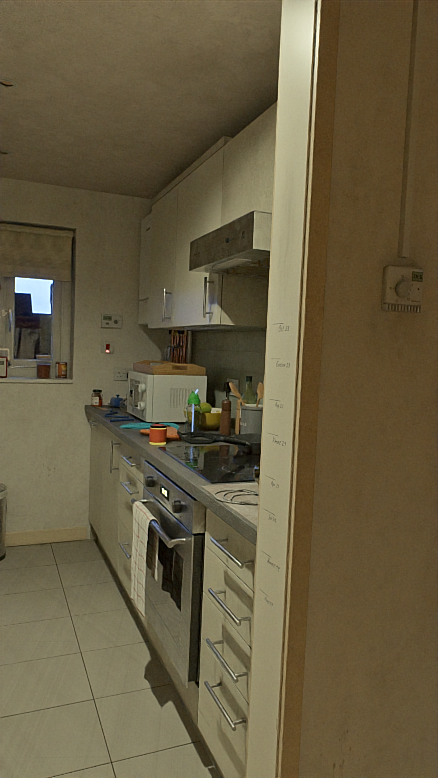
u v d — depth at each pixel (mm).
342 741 1119
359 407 1072
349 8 998
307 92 990
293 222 1029
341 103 1006
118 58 1907
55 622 2614
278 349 1076
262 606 1124
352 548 1092
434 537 1169
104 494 3183
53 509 3639
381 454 1101
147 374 2907
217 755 1566
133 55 1883
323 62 970
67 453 3645
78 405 3648
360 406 1073
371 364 1075
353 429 1071
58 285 3721
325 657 1087
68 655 2344
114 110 2334
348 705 1118
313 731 1090
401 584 1145
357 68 1013
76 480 3680
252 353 2712
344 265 1035
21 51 1888
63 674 2208
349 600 1099
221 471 1830
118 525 2822
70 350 3748
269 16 1631
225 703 1518
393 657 1152
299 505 1021
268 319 1126
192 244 2185
